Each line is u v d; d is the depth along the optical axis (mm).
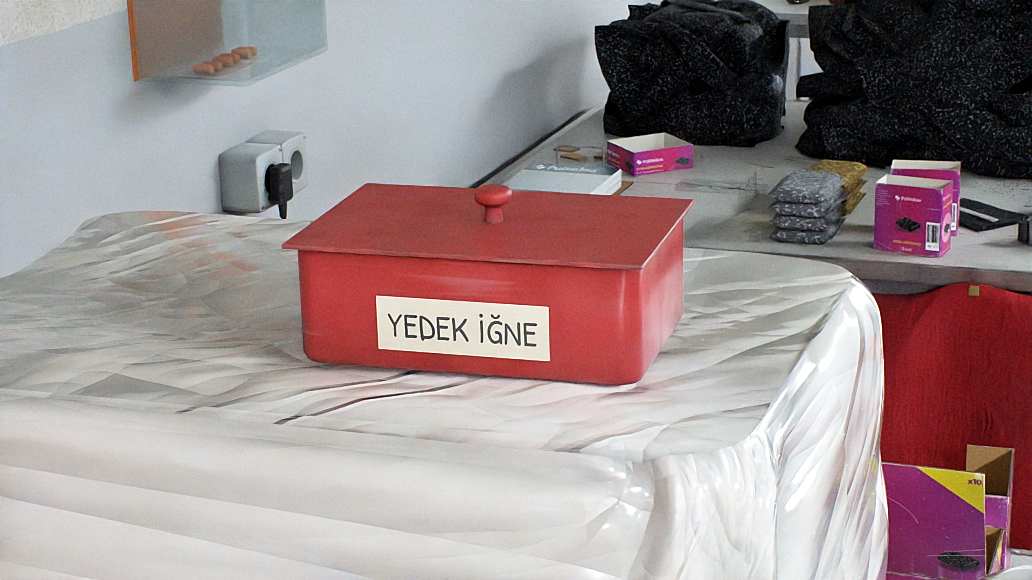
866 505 1286
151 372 1176
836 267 1331
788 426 1126
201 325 1273
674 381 1153
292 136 2689
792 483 1114
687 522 1030
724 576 1049
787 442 1120
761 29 3652
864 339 1258
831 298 1278
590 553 1048
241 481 1101
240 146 2644
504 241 1147
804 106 3847
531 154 3546
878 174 3358
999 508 1838
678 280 1210
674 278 1199
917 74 3308
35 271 1402
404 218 1198
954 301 2842
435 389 1145
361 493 1079
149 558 1134
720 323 1248
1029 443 2836
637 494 1042
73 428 1132
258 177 2600
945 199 2895
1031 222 2936
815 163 3229
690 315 1263
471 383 1150
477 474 1061
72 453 1133
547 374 1137
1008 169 3299
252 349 1225
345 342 1166
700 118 3573
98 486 1133
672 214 1191
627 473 1044
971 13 3289
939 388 2884
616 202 1219
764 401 1125
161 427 1118
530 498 1050
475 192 1180
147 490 1123
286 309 1288
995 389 2846
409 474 1070
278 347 1226
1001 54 3267
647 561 1045
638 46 3608
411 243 1149
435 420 1095
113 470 1127
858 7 3390
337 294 1158
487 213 1184
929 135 3342
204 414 1120
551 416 1097
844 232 3043
